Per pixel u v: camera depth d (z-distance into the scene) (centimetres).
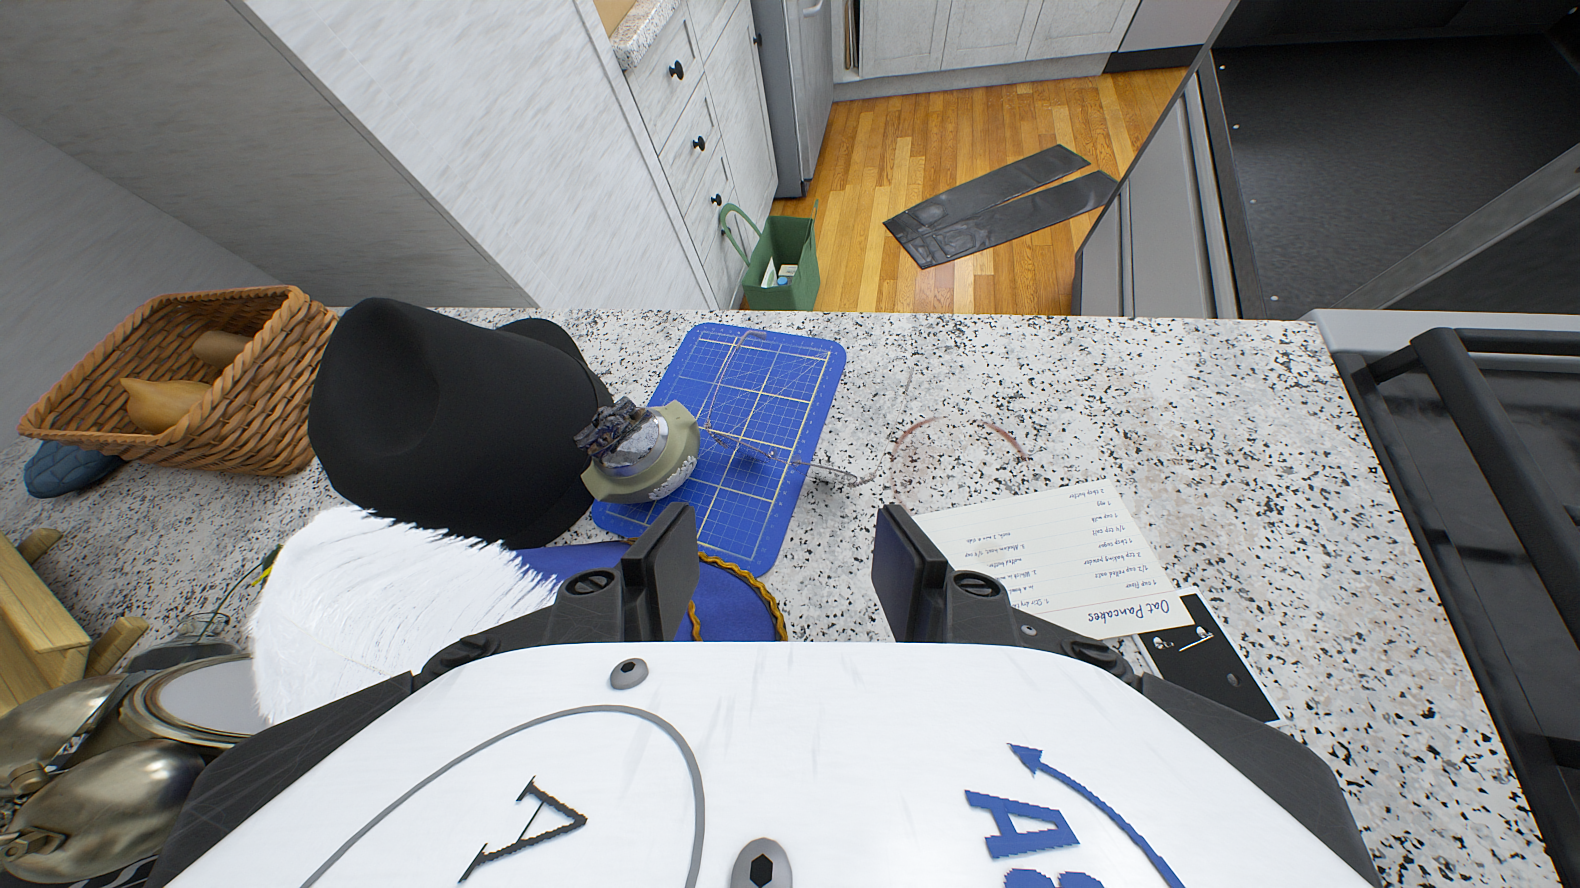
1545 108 62.0
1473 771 17.3
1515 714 17.9
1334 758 18.2
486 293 63.4
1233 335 28.0
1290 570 21.6
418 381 26.5
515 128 57.0
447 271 60.0
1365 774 17.9
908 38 192.7
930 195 177.9
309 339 37.5
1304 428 24.6
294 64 36.1
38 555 39.2
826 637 24.1
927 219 170.4
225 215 56.8
